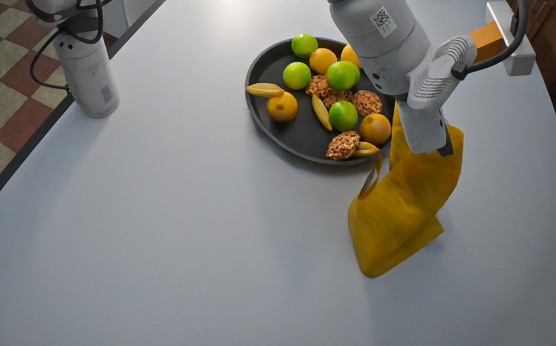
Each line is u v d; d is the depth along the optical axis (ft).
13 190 1.713
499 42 0.777
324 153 1.962
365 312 1.248
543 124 2.001
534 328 0.881
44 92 5.463
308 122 2.142
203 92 2.349
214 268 1.469
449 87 0.782
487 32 0.825
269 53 2.523
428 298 1.241
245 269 1.464
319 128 2.104
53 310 1.234
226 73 2.490
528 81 2.390
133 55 2.625
